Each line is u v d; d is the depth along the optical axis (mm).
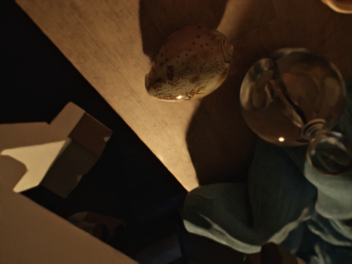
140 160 1780
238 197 373
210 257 1921
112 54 254
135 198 2007
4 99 1351
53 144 78
